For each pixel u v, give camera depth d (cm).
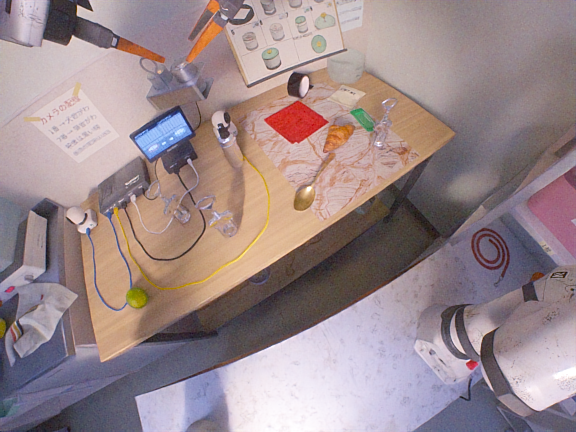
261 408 47.0
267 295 112.5
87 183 69.6
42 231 57.8
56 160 56.1
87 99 50.6
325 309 120.9
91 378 75.3
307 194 61.3
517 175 61.8
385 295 56.8
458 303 52.5
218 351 115.4
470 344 31.8
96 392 105.4
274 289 113.6
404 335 51.4
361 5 72.9
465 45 56.2
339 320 55.5
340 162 65.7
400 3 65.1
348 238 121.4
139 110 63.8
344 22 76.8
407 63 81.2
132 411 100.2
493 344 21.9
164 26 48.9
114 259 59.6
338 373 49.4
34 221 56.0
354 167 64.4
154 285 54.2
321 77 87.9
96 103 53.2
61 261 56.4
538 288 23.4
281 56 66.3
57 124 49.4
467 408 84.8
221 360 113.0
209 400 48.6
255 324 121.0
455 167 90.4
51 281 51.8
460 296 53.3
